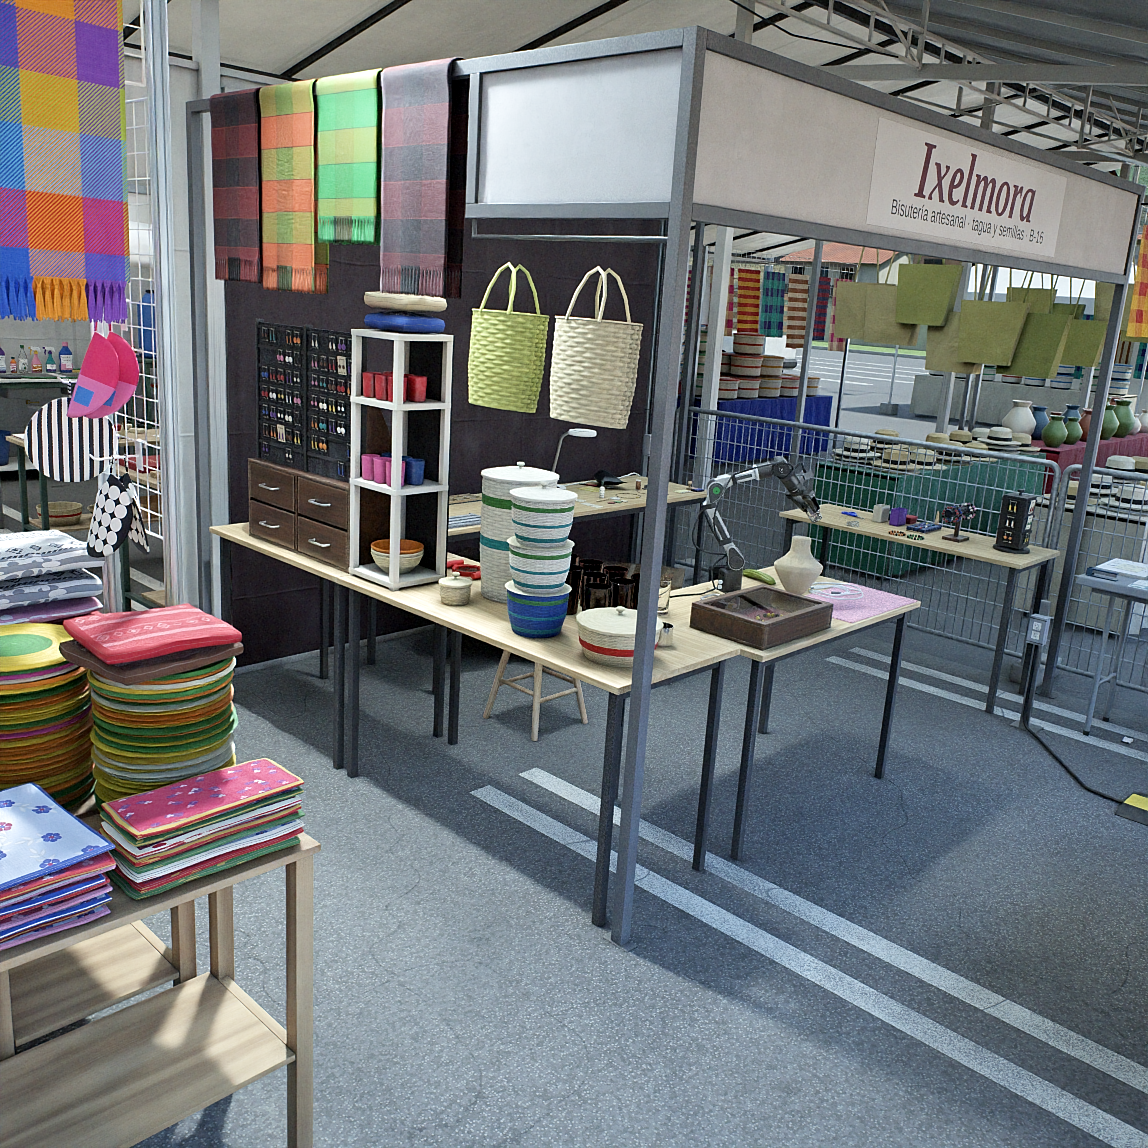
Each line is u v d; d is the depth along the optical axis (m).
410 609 3.576
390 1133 2.371
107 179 2.007
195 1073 2.100
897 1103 2.560
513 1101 2.488
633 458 6.739
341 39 7.084
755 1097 2.549
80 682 2.133
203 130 4.347
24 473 6.316
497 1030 2.722
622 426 2.834
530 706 4.844
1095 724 5.068
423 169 3.207
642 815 3.896
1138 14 4.505
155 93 2.067
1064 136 11.563
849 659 5.780
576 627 3.461
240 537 4.343
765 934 3.209
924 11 5.801
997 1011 2.922
